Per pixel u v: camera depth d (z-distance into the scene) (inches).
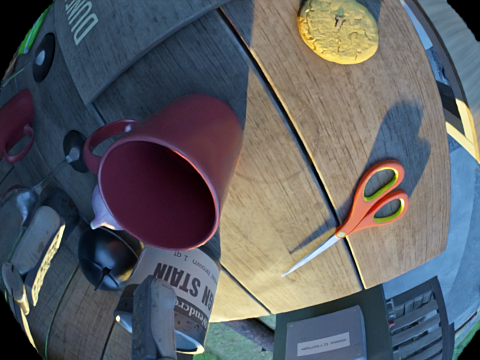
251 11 5.87
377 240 10.24
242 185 9.34
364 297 35.01
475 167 39.18
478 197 43.55
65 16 4.73
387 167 7.92
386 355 23.27
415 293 64.27
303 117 7.65
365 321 31.09
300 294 13.07
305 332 31.05
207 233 5.65
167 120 5.12
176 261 9.86
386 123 7.30
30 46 5.22
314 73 6.80
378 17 5.24
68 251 14.79
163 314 2.76
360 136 7.72
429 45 24.19
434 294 57.73
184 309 8.36
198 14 5.56
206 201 7.45
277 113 7.69
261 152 8.52
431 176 8.07
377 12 5.13
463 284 69.41
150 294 2.91
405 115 6.98
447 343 34.97
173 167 8.81
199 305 9.08
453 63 7.11
